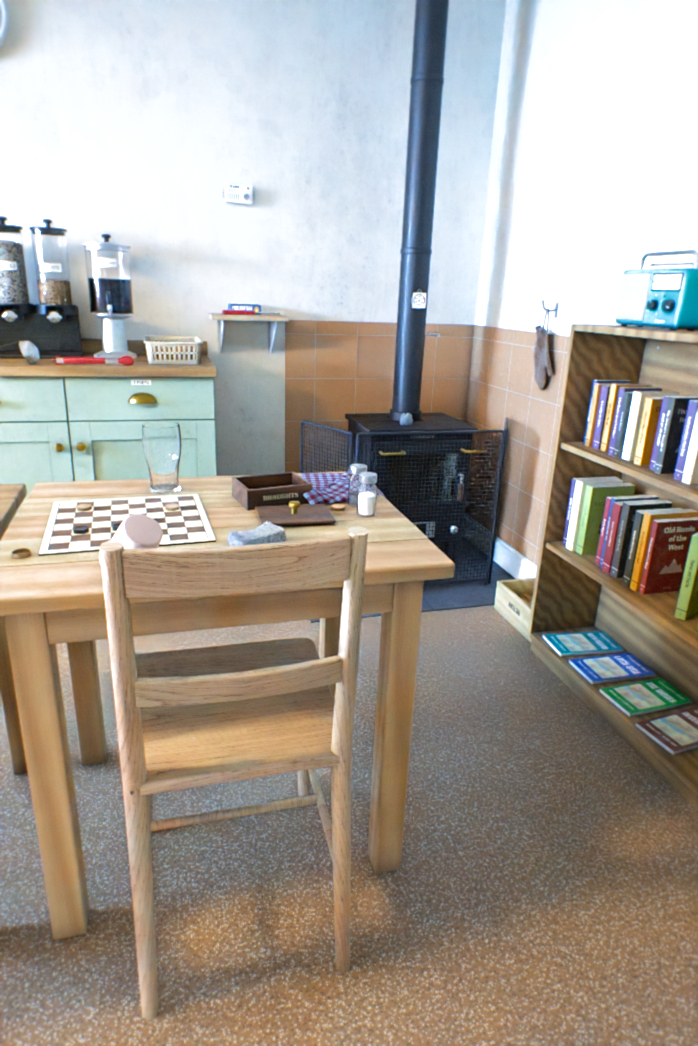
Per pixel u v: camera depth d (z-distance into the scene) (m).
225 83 2.604
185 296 2.822
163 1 2.466
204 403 2.524
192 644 2.304
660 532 1.770
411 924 1.308
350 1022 1.128
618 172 2.168
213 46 2.554
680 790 1.679
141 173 2.629
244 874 1.406
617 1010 1.164
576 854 1.489
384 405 3.214
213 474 2.625
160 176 2.650
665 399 1.725
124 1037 1.093
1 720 1.868
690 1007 1.173
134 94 2.537
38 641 1.044
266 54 2.609
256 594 1.117
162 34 2.498
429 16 2.417
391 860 1.410
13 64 2.409
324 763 1.100
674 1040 1.120
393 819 1.372
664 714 1.878
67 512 1.326
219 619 1.114
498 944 1.275
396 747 1.310
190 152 2.650
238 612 1.119
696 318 1.699
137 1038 1.092
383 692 1.279
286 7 2.575
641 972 1.231
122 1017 1.123
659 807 1.638
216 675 0.968
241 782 1.668
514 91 2.752
